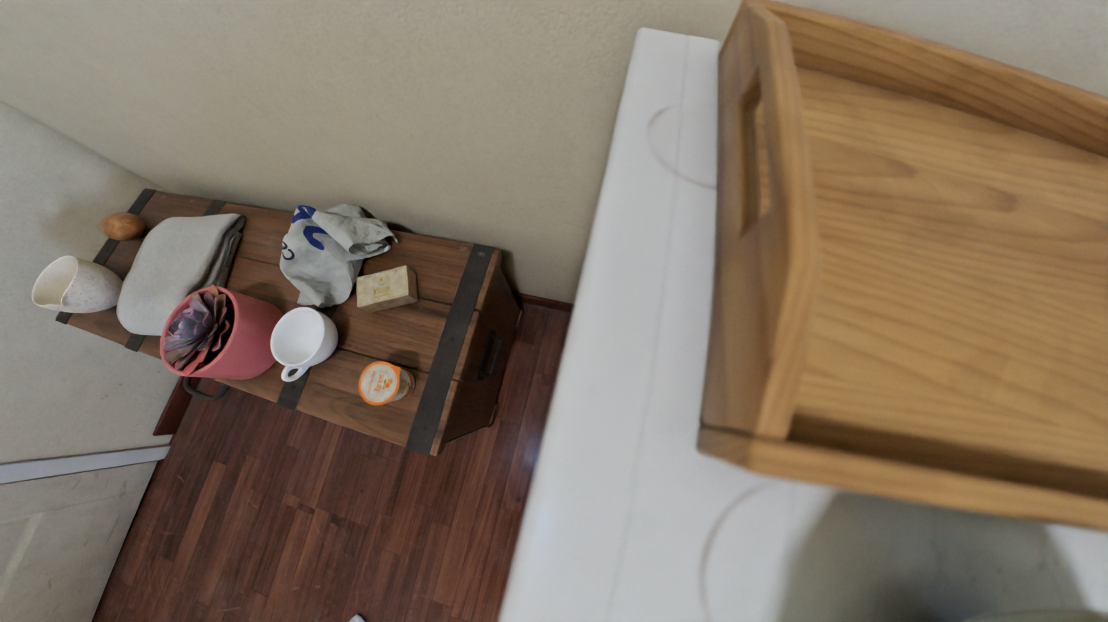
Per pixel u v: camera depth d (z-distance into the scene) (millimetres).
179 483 833
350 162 458
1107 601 85
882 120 150
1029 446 96
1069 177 140
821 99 155
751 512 102
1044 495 69
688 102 164
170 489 827
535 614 93
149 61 310
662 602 93
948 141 146
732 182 126
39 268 547
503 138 352
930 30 156
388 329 516
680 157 151
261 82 322
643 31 187
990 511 69
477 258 553
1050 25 133
